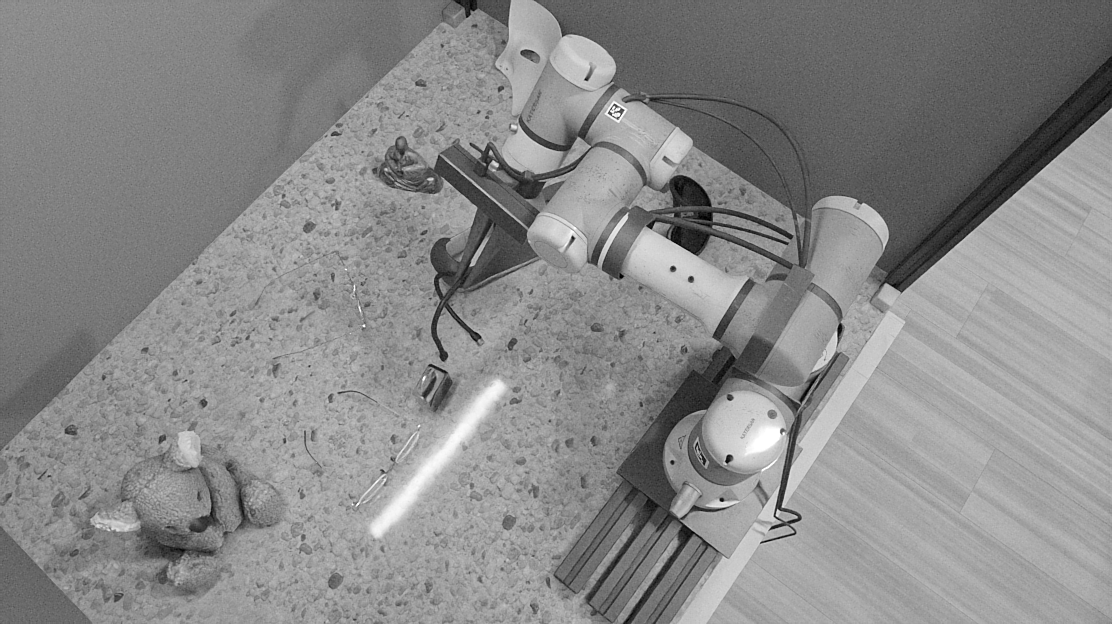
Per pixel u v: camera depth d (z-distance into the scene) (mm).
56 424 1087
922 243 1050
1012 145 842
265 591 1010
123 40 844
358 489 1057
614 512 1009
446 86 1293
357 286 1164
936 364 1889
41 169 857
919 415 1843
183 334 1136
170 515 888
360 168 1237
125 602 1003
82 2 777
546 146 768
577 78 718
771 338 634
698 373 1069
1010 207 2045
